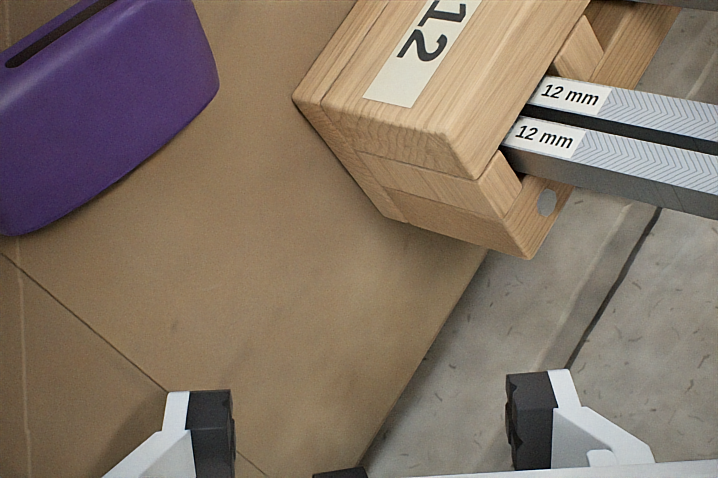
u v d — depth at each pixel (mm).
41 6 293
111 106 290
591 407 397
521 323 430
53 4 295
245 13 338
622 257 425
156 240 333
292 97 355
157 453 267
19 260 304
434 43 337
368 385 410
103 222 320
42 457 322
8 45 289
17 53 283
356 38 356
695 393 383
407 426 428
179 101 305
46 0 294
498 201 338
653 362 396
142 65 294
